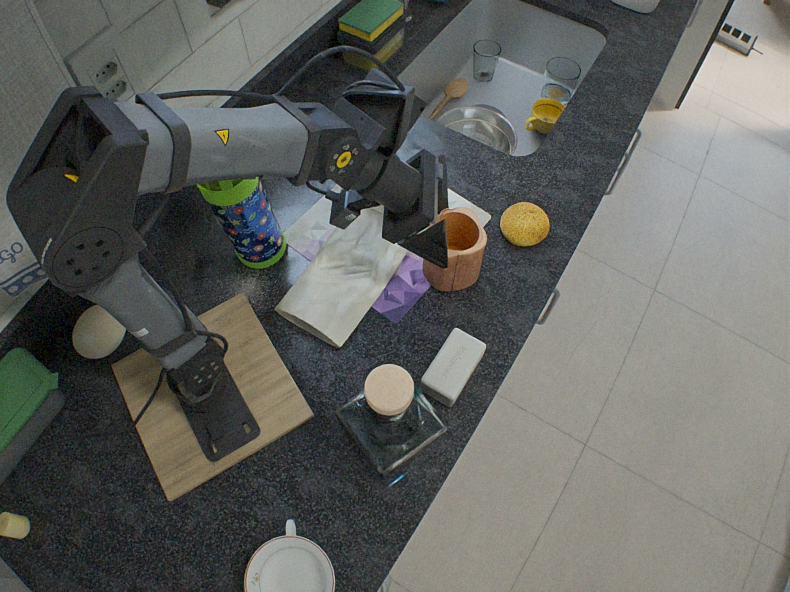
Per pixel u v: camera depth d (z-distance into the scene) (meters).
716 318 1.721
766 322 1.708
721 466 1.490
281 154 0.464
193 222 0.845
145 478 0.658
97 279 0.380
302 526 0.631
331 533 0.627
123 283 0.423
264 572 0.584
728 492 1.452
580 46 1.149
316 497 0.647
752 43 2.336
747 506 1.428
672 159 2.053
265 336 0.740
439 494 1.488
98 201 0.336
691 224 1.903
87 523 0.630
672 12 1.101
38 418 0.695
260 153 0.445
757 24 2.518
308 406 0.693
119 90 0.662
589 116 0.940
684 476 1.483
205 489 0.652
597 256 1.844
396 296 0.772
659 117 2.164
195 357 0.578
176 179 0.392
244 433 0.667
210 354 0.589
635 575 1.361
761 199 1.957
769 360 1.642
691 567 1.359
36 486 0.651
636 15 1.091
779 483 1.452
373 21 0.921
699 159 2.053
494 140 1.122
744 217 1.916
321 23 0.954
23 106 0.480
